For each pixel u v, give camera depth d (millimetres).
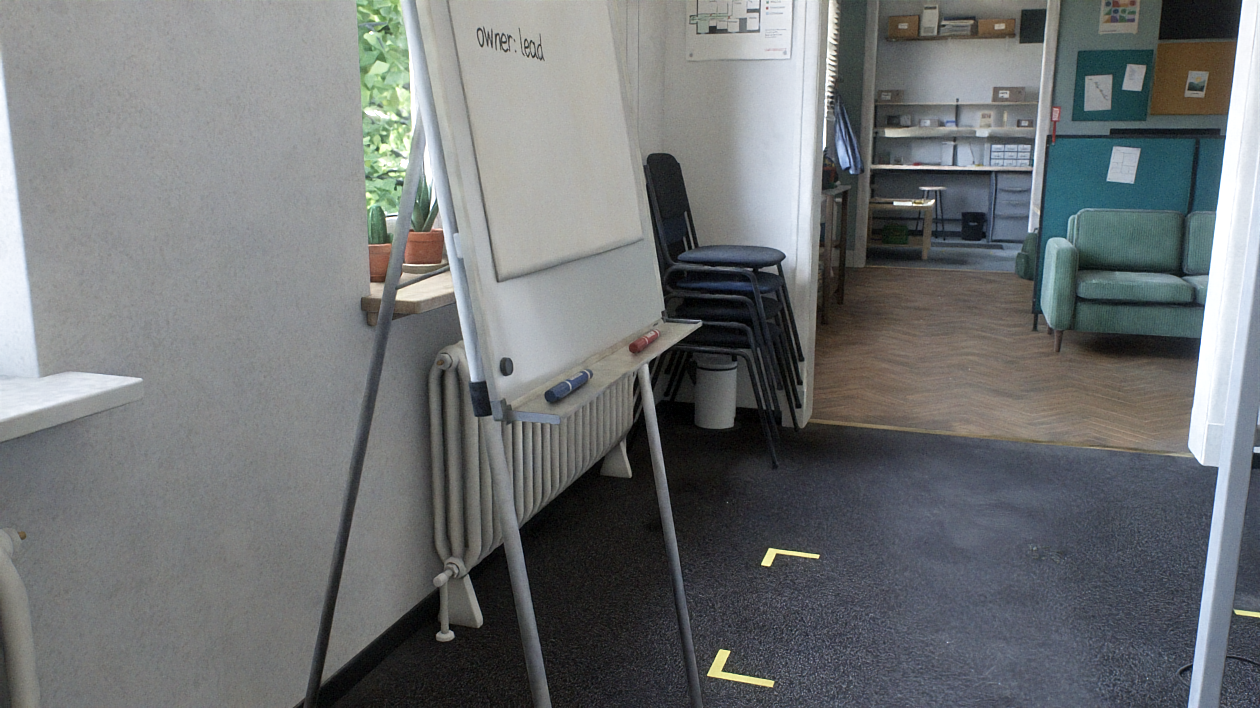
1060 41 8488
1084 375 4997
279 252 1789
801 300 3948
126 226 1457
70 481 1393
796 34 3778
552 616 2421
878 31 11902
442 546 2348
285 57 1769
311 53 1838
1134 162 5830
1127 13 8289
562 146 1441
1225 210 3511
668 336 1686
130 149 1454
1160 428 4066
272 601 1837
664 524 1847
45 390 1263
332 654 2032
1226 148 3556
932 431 3992
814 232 3946
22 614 1169
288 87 1782
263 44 1712
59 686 1399
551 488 2770
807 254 3908
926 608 2474
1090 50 8430
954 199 12399
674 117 3987
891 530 2973
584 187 1508
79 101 1366
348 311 2005
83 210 1384
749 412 4118
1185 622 2408
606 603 2491
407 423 2254
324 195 1904
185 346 1585
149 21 1472
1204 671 1295
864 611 2456
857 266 9360
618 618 2413
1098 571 2695
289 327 1830
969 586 2599
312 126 1855
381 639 2195
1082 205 5963
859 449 3763
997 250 10934
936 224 12281
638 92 3407
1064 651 2267
